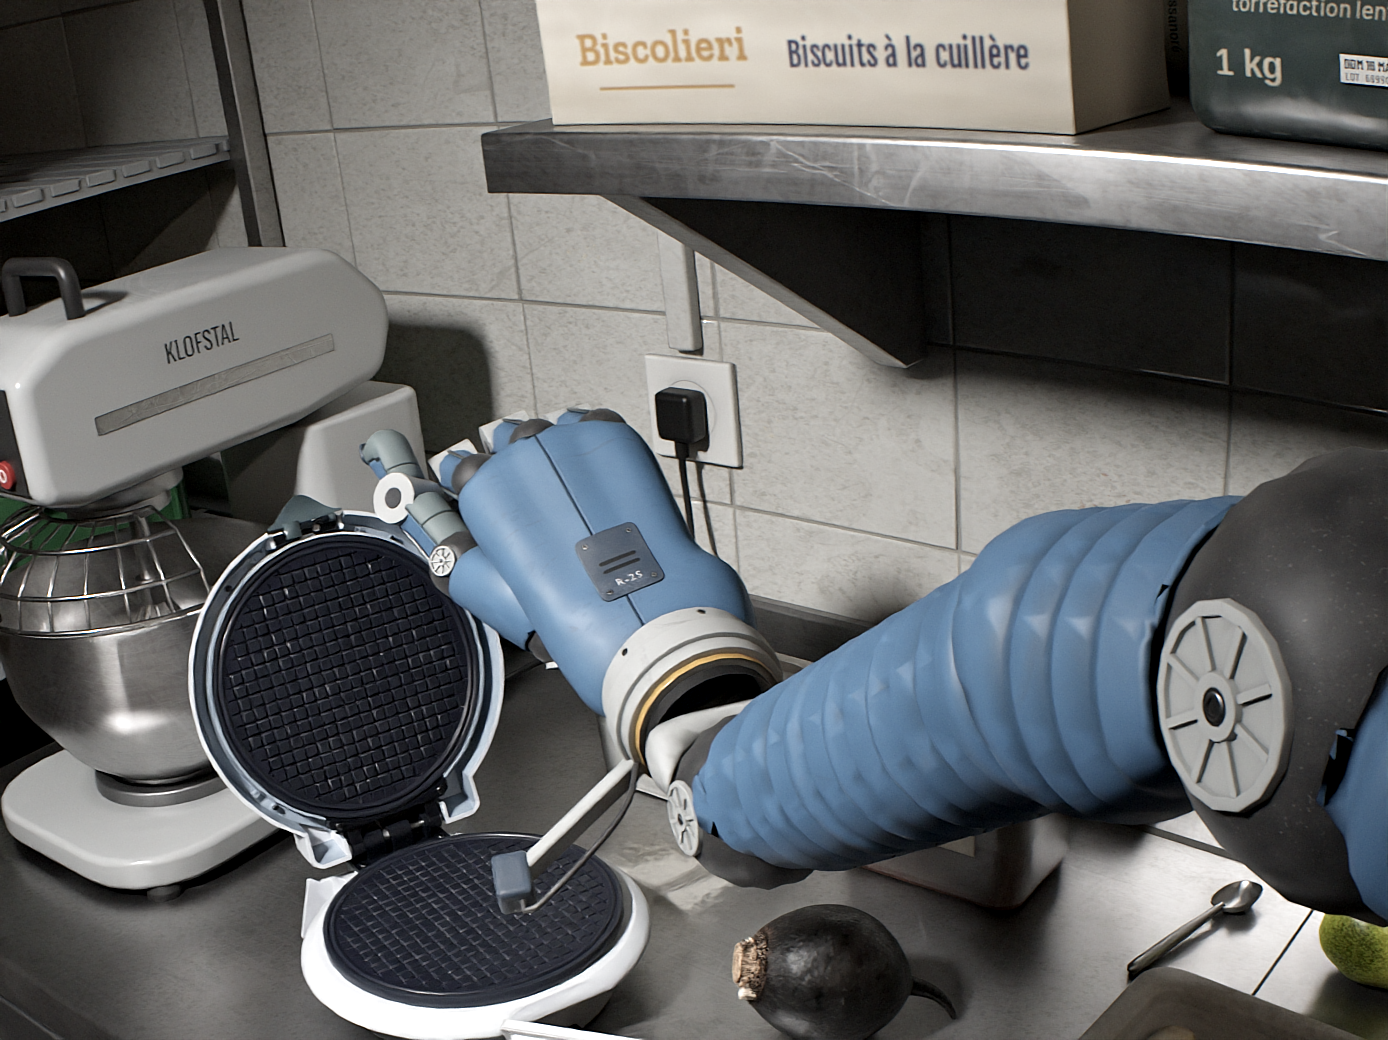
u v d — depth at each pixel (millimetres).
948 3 636
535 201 1272
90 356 1093
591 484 835
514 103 1238
